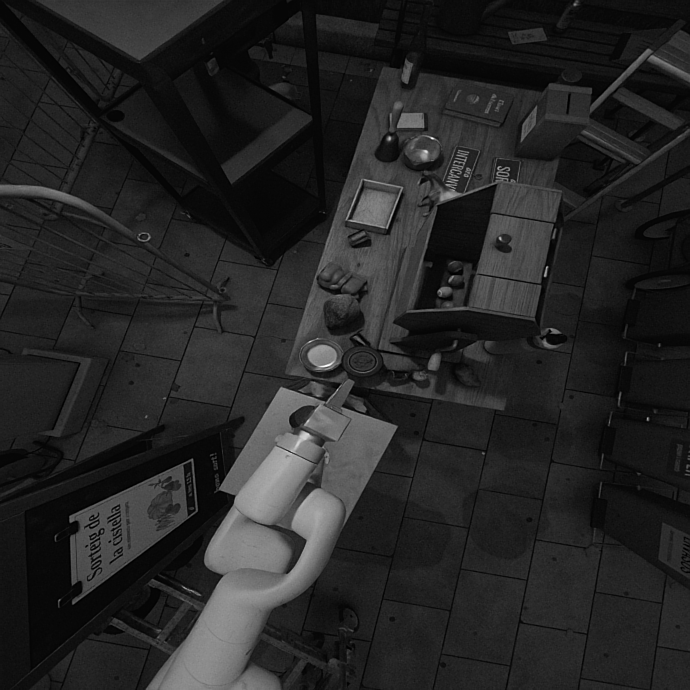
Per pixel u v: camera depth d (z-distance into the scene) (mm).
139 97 933
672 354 1543
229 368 1498
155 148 912
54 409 1311
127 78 1695
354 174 816
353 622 1286
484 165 826
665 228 1496
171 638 1114
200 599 1123
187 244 1576
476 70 1700
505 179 813
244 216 1046
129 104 930
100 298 1532
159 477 921
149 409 1466
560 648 1361
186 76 946
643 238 1599
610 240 1617
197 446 1113
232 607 290
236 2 539
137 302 1534
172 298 1384
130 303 1532
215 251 1574
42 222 1579
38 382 1203
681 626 1381
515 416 1491
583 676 1348
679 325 1263
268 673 296
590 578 1401
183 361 1499
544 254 404
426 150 817
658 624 1380
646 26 1666
